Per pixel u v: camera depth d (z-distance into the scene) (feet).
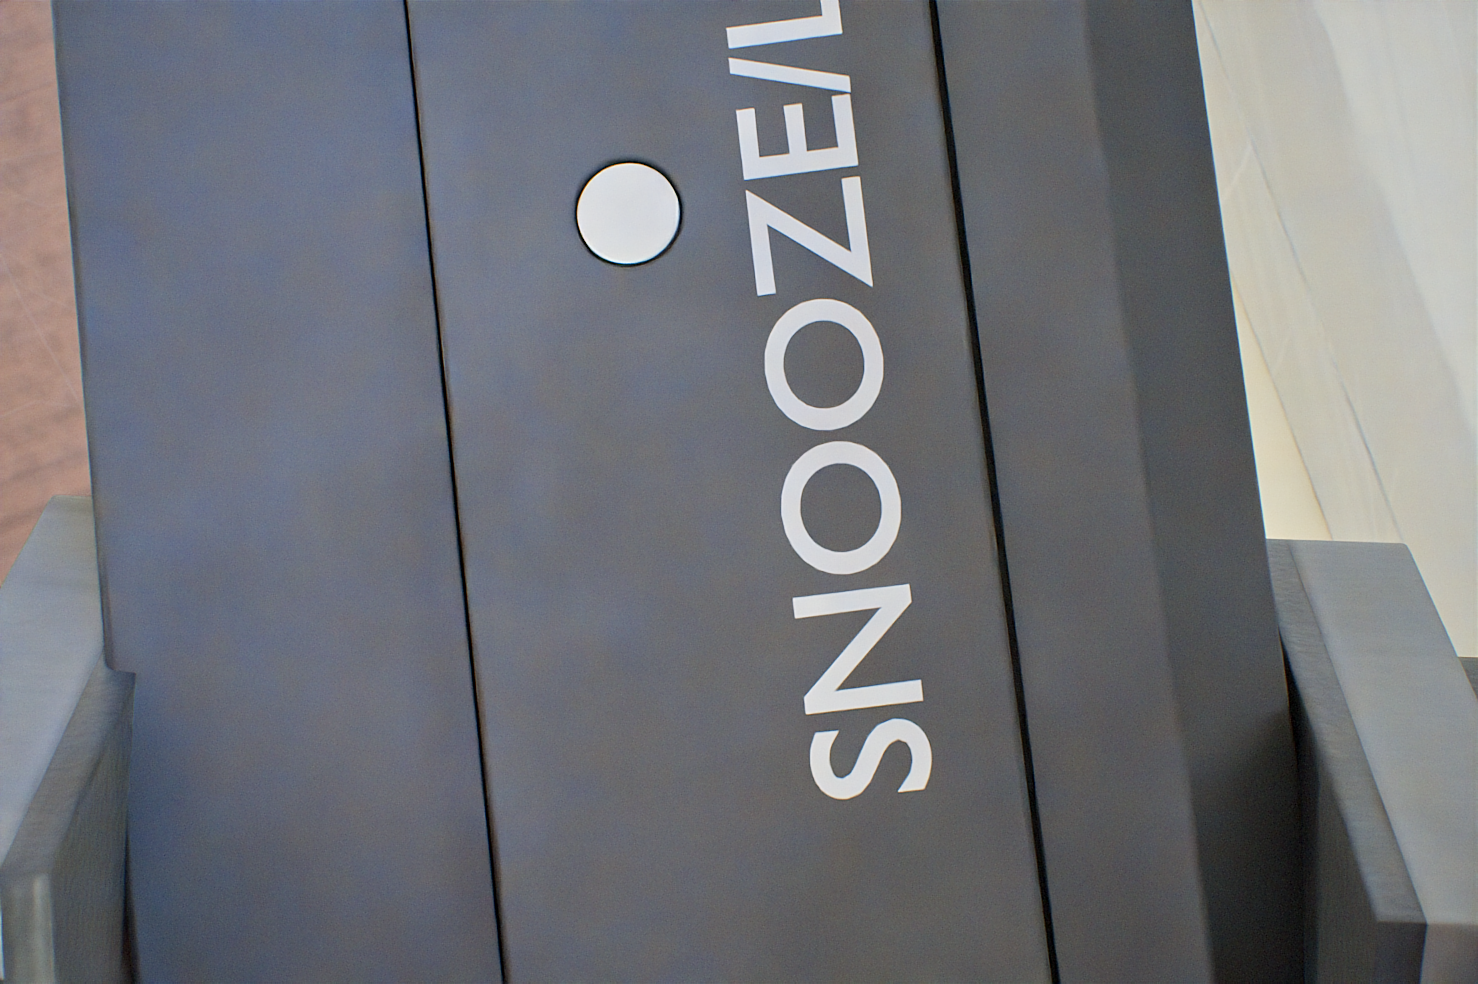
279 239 0.417
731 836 0.397
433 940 0.403
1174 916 0.396
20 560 0.442
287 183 0.418
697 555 0.402
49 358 1.302
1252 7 1.537
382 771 0.406
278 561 0.411
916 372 0.403
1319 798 0.400
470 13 0.415
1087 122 0.411
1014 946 0.392
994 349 0.407
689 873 0.397
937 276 0.405
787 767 0.398
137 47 0.422
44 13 1.293
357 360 0.414
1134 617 0.401
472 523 0.405
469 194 0.411
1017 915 0.393
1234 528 0.414
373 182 0.417
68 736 0.393
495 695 0.402
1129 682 0.400
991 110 0.412
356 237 0.416
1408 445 1.573
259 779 0.407
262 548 0.411
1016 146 0.411
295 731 0.408
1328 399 1.683
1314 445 1.748
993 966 0.392
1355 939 0.374
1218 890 0.398
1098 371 0.406
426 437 0.412
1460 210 1.359
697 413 0.405
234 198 0.418
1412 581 0.451
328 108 0.419
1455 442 1.496
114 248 0.419
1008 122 0.411
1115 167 0.411
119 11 0.423
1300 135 1.543
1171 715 0.399
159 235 0.418
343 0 0.421
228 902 0.405
